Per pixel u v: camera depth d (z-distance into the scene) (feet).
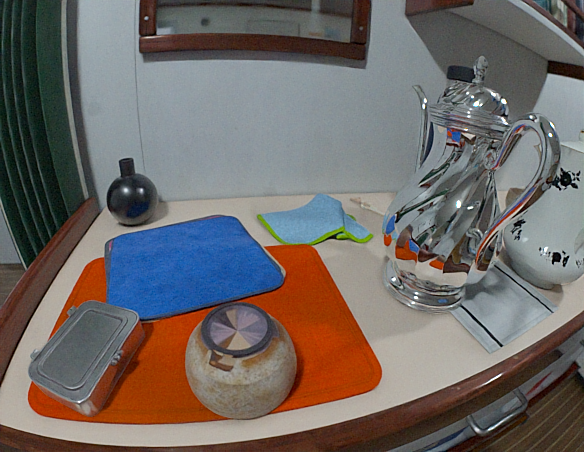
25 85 0.940
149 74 1.382
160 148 1.598
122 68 1.323
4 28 0.746
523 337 0.849
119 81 1.352
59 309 0.859
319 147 1.836
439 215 0.841
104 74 1.307
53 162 1.150
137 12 1.195
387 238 1.025
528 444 2.359
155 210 1.504
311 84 1.628
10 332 0.649
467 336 0.882
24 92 0.947
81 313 0.739
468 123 0.719
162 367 0.720
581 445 1.947
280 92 1.613
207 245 1.278
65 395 0.496
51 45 0.951
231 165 1.758
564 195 0.935
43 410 0.500
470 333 0.893
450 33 1.619
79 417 0.523
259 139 1.722
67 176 1.274
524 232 1.108
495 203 0.835
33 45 0.908
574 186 0.890
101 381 0.578
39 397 0.529
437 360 0.799
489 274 1.212
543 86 1.988
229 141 1.684
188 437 0.561
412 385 0.723
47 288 0.938
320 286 1.100
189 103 1.520
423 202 0.885
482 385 0.590
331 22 1.441
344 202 1.888
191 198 1.795
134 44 1.280
